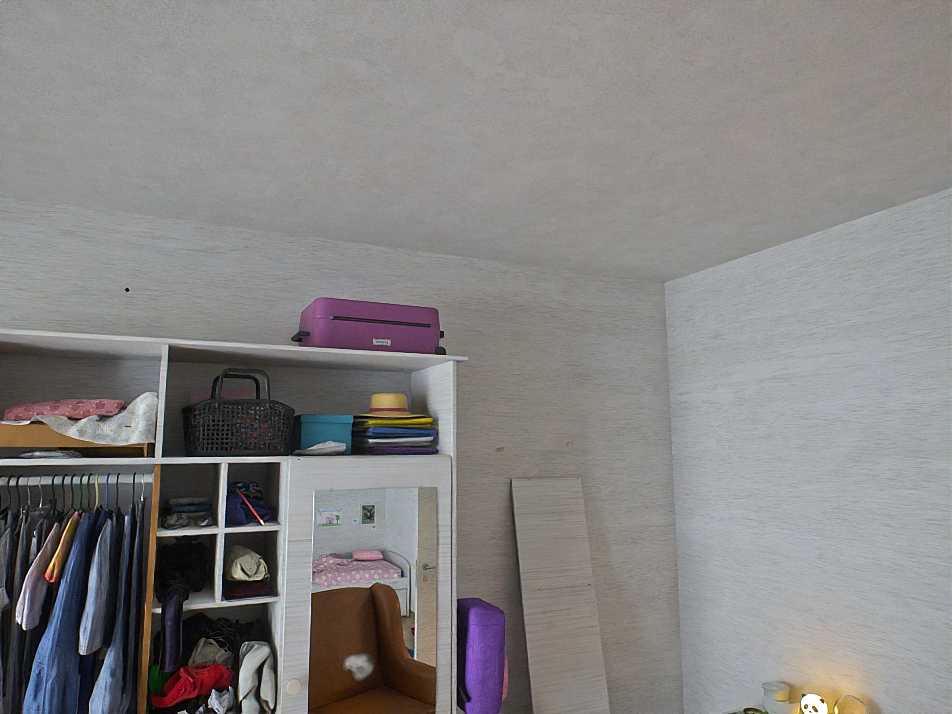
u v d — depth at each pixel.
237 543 2.562
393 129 1.894
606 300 3.499
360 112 1.797
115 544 2.178
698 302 3.438
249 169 2.164
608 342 3.469
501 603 3.018
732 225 2.729
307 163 2.120
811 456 2.784
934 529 2.324
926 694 2.318
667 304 3.655
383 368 2.789
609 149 2.026
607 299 3.503
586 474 3.305
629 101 1.743
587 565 3.136
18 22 1.412
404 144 1.988
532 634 2.900
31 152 2.035
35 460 1.934
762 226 2.743
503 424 3.142
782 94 1.711
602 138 1.953
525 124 1.867
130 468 2.440
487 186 2.312
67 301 2.437
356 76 1.622
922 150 2.039
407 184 2.292
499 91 1.692
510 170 2.178
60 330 2.415
